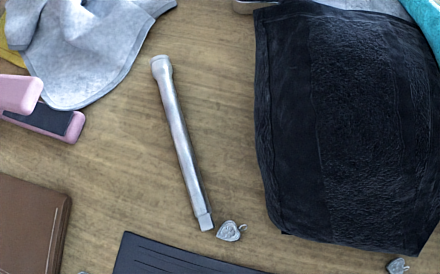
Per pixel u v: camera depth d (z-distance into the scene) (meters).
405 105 0.156
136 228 0.240
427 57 0.170
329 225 0.195
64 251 0.237
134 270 0.226
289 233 0.212
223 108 0.265
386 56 0.163
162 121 0.266
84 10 0.283
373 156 0.167
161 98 0.272
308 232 0.202
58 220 0.229
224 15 0.295
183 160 0.240
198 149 0.256
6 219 0.231
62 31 0.278
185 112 0.266
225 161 0.251
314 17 0.182
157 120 0.266
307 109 0.178
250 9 0.283
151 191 0.248
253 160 0.249
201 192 0.233
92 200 0.249
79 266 0.233
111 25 0.273
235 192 0.243
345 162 0.174
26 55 0.299
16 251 0.222
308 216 0.196
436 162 0.163
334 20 0.180
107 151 0.262
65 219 0.238
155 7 0.299
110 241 0.238
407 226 0.180
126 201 0.247
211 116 0.263
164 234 0.237
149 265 0.225
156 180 0.251
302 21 0.184
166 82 0.260
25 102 0.194
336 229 0.195
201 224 0.226
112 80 0.279
